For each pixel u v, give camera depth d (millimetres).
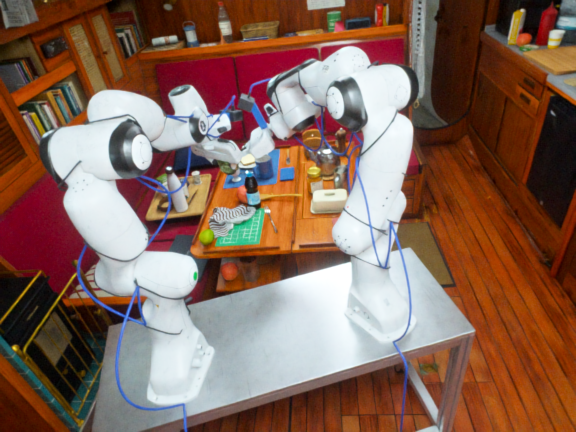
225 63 2818
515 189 2628
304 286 1353
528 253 2364
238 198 1750
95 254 2056
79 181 773
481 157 3182
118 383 865
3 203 1634
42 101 1974
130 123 789
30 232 1663
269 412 1766
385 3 2729
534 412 1647
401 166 892
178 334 1057
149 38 3108
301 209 1693
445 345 1151
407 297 1265
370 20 2863
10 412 1208
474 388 1752
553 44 2469
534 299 2095
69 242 1867
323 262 1577
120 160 747
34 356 1236
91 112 817
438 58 3689
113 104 810
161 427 1031
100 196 763
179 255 962
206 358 1156
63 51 2073
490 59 2904
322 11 2950
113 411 1069
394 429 1652
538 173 2325
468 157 3314
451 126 3434
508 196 2744
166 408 989
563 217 2109
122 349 1228
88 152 750
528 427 1604
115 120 803
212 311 1310
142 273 933
